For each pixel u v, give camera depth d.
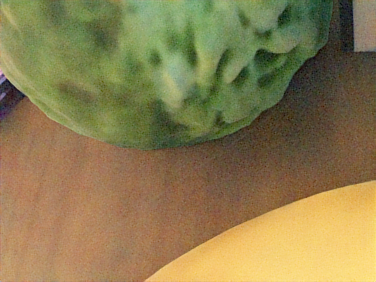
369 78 0.109
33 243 0.127
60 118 0.100
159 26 0.083
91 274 0.116
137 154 0.125
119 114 0.092
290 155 0.109
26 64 0.093
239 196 0.110
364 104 0.107
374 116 0.105
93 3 0.084
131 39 0.084
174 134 0.097
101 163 0.129
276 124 0.113
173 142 0.101
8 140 0.146
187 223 0.112
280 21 0.087
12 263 0.127
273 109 0.115
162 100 0.089
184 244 0.110
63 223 0.126
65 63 0.089
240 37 0.085
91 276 0.116
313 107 0.111
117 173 0.125
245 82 0.091
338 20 0.118
